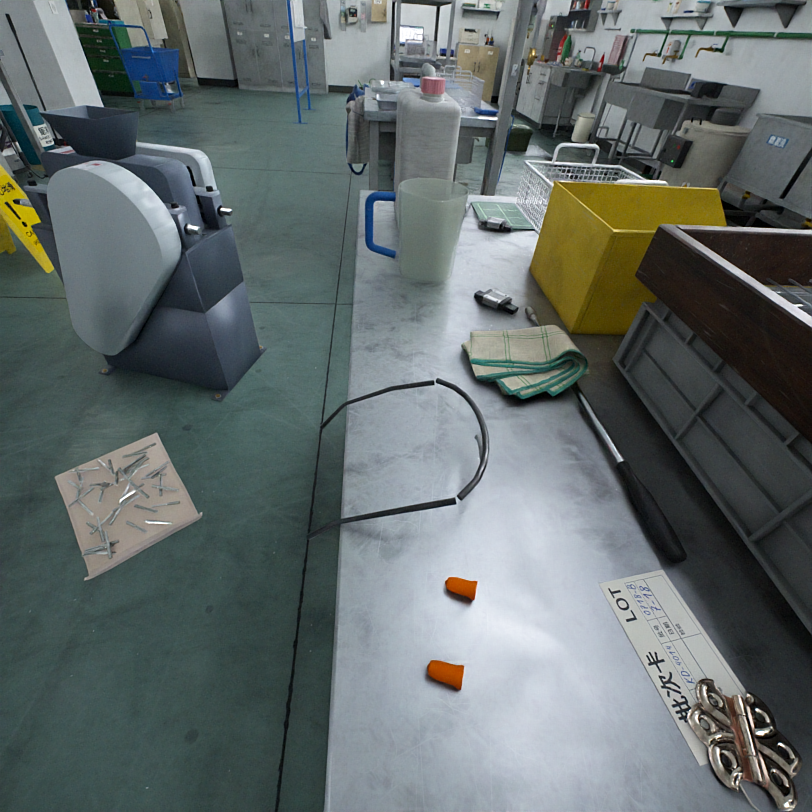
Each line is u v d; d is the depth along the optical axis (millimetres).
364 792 225
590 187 648
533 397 481
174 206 1214
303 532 1243
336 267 2592
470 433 432
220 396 1645
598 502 377
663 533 339
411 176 759
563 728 252
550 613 302
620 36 5359
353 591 305
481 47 8210
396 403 459
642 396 472
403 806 222
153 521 1217
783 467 319
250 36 7834
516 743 245
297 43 7946
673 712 260
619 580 322
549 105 6709
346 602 299
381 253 682
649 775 238
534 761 239
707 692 267
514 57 1810
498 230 883
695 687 271
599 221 516
